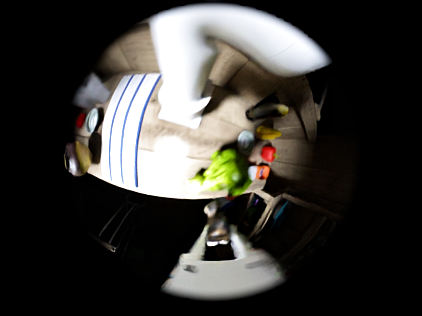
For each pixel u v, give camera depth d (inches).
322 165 9.94
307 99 4.40
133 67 3.59
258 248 17.53
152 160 7.38
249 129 12.05
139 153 6.69
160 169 7.80
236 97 10.73
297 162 19.37
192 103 5.61
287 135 20.84
